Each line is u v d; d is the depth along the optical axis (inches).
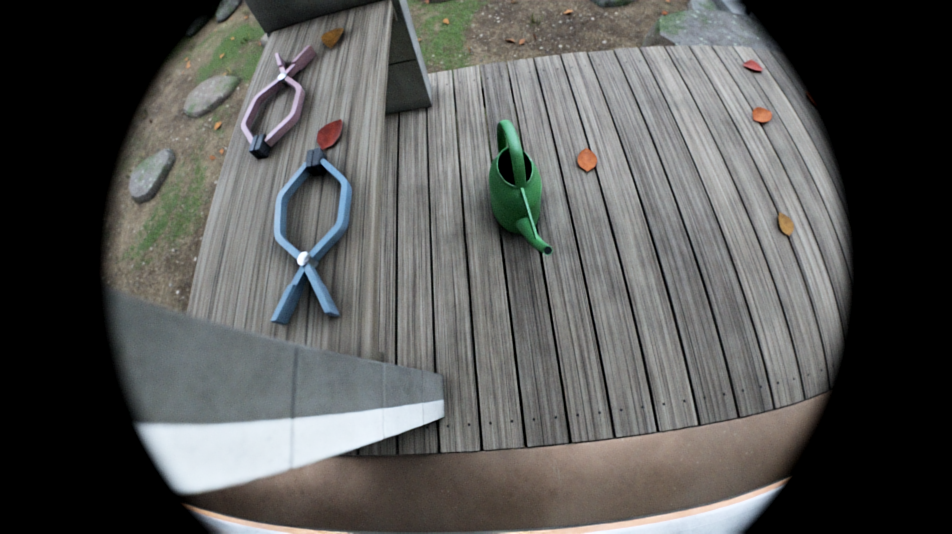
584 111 40.48
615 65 42.91
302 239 20.75
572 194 36.45
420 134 42.28
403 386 19.90
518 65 44.83
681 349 29.84
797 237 31.44
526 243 35.03
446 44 69.28
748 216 33.23
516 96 42.67
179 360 6.10
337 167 22.53
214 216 22.58
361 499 28.05
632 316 31.70
